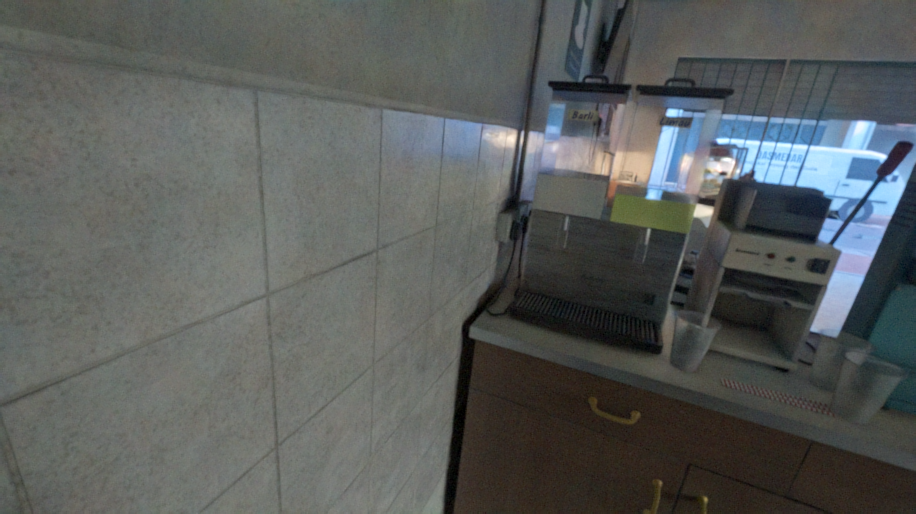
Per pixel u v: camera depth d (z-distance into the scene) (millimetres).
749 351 962
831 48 4765
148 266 297
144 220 288
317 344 503
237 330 384
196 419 363
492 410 1073
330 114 440
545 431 1022
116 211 271
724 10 5075
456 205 836
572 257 1100
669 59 5437
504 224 1144
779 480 823
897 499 747
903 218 929
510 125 1094
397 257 648
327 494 600
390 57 528
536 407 1015
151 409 322
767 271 907
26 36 219
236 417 405
